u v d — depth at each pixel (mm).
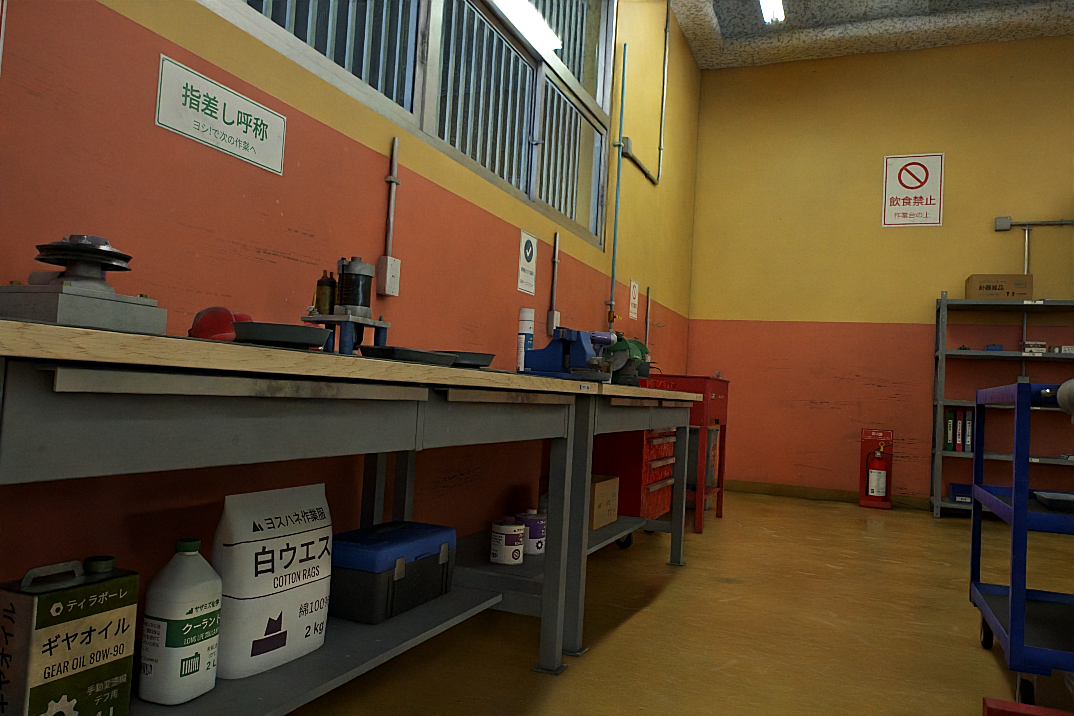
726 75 7240
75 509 1615
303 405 1158
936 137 6551
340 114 2379
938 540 4899
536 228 3820
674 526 3729
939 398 6001
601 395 2492
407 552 2003
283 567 1587
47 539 1562
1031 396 2012
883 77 6735
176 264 1830
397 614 1979
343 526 2462
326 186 2326
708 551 4098
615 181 4983
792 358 6860
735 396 7019
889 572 3829
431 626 1907
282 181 2151
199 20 1870
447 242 3010
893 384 6547
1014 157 6328
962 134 6480
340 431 1243
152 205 1763
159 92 1768
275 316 2144
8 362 757
